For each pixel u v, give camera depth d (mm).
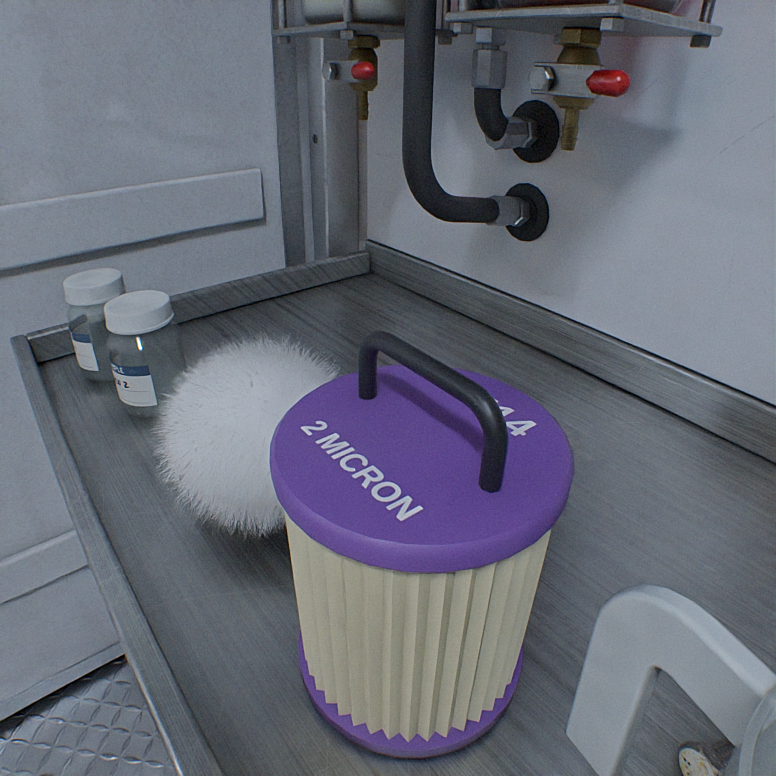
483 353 513
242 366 299
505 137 418
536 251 492
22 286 523
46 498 624
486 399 157
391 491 165
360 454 180
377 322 568
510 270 523
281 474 171
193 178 584
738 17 311
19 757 670
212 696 228
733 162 339
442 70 508
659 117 368
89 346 438
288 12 577
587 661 164
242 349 314
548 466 176
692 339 401
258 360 305
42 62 460
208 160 596
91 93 495
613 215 421
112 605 234
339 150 647
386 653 178
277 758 206
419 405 206
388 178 620
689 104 349
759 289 351
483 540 149
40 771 657
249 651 248
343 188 673
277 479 170
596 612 269
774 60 304
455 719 206
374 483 168
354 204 693
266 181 651
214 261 650
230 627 259
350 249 717
